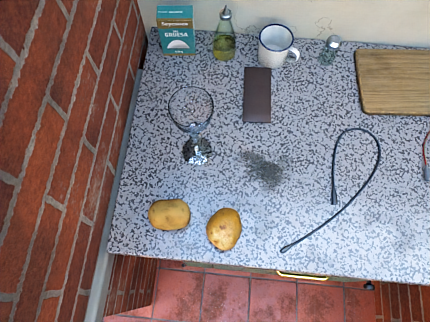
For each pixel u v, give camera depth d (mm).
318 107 893
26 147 467
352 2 848
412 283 741
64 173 584
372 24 907
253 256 759
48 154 526
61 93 549
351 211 794
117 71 802
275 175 825
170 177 825
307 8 879
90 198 707
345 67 937
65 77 558
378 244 768
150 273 1417
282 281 1534
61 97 550
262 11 903
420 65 918
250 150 850
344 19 901
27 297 503
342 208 792
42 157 510
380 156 838
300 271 749
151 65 941
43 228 531
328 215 791
